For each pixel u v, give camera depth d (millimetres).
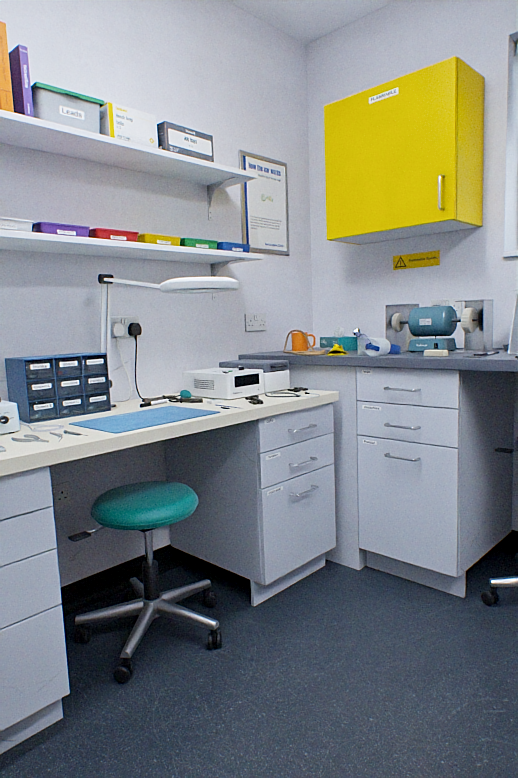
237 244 2256
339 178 2433
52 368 1734
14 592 1285
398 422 2036
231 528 2036
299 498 2057
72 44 1901
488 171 2255
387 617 1890
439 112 2088
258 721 1420
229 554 2062
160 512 1638
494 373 2090
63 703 1517
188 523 2221
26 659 1316
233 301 2539
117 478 2139
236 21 2448
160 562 2315
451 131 2065
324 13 2526
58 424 1651
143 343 2190
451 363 1841
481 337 2175
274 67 2644
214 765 1284
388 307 2372
